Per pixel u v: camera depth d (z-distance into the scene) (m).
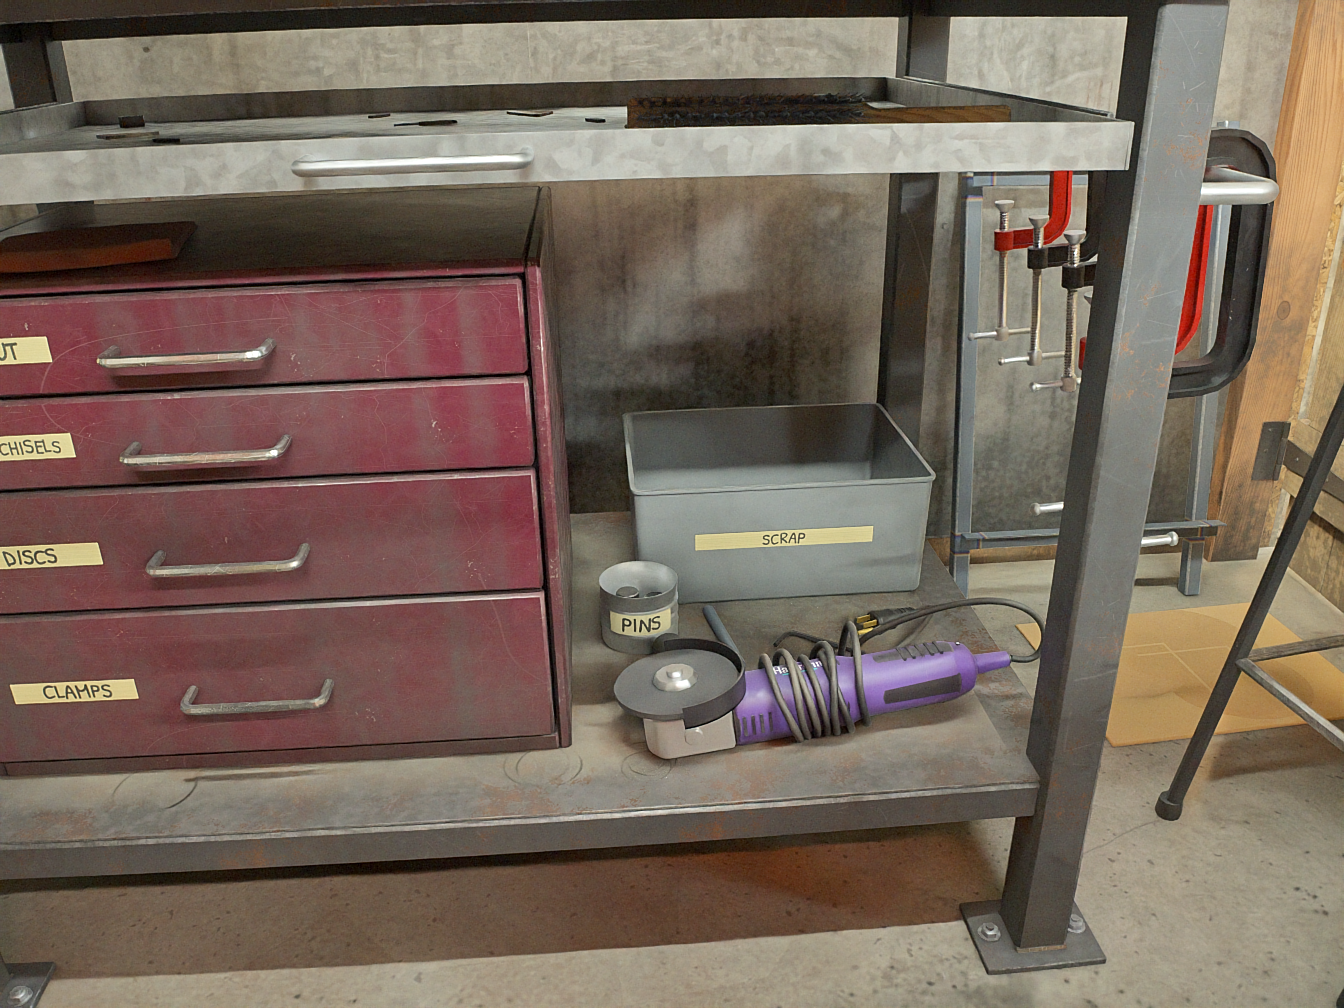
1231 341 0.904
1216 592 1.692
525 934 1.079
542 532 0.966
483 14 1.214
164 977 1.028
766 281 1.567
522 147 0.697
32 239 0.925
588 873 1.157
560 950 1.060
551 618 0.958
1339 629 1.581
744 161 0.713
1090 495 0.841
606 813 0.936
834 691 0.977
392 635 0.938
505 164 0.658
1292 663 1.493
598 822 0.936
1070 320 1.078
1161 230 0.754
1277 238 1.561
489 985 1.021
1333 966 1.013
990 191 1.538
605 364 1.598
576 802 0.945
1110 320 0.791
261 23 1.197
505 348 0.842
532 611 0.939
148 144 0.991
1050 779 0.951
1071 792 0.959
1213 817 1.215
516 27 1.399
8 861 0.904
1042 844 0.982
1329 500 1.591
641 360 1.600
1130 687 1.450
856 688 0.992
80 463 0.851
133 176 0.684
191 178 0.687
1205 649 1.533
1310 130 1.499
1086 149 0.727
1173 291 0.774
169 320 0.811
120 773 0.986
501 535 0.907
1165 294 0.774
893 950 1.052
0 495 0.859
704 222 1.525
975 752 1.000
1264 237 0.869
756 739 0.998
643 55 1.427
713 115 0.784
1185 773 1.185
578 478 1.669
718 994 1.008
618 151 0.704
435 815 0.932
